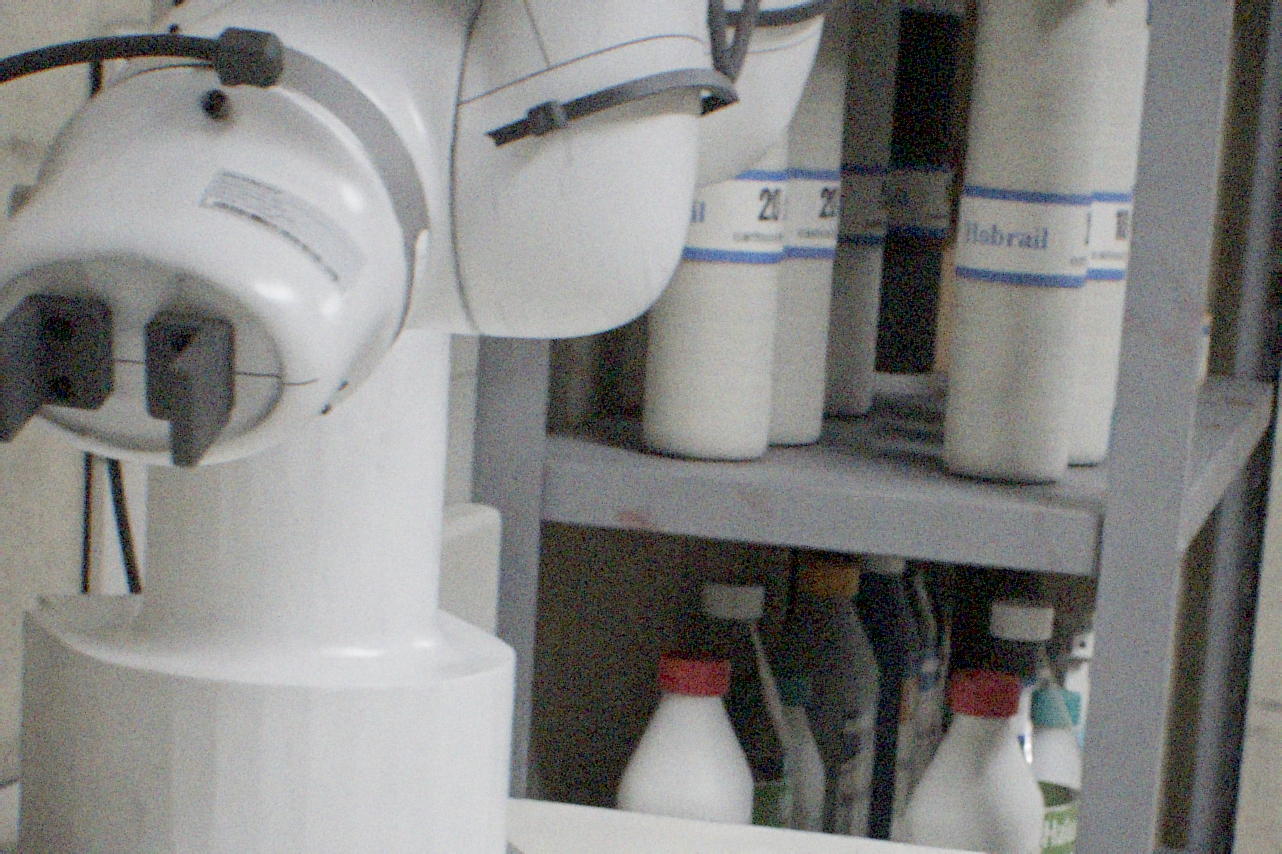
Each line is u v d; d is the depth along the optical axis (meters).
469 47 0.673
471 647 0.905
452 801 0.867
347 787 0.844
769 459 1.645
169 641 0.859
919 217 2.032
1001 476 1.616
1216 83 1.474
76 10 1.095
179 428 0.586
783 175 1.601
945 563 2.365
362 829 0.848
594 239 0.678
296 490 0.845
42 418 0.616
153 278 0.602
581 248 0.678
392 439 0.854
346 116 0.644
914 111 2.017
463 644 0.908
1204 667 2.491
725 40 0.728
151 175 0.618
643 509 1.563
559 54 0.664
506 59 0.666
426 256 0.667
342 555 0.852
